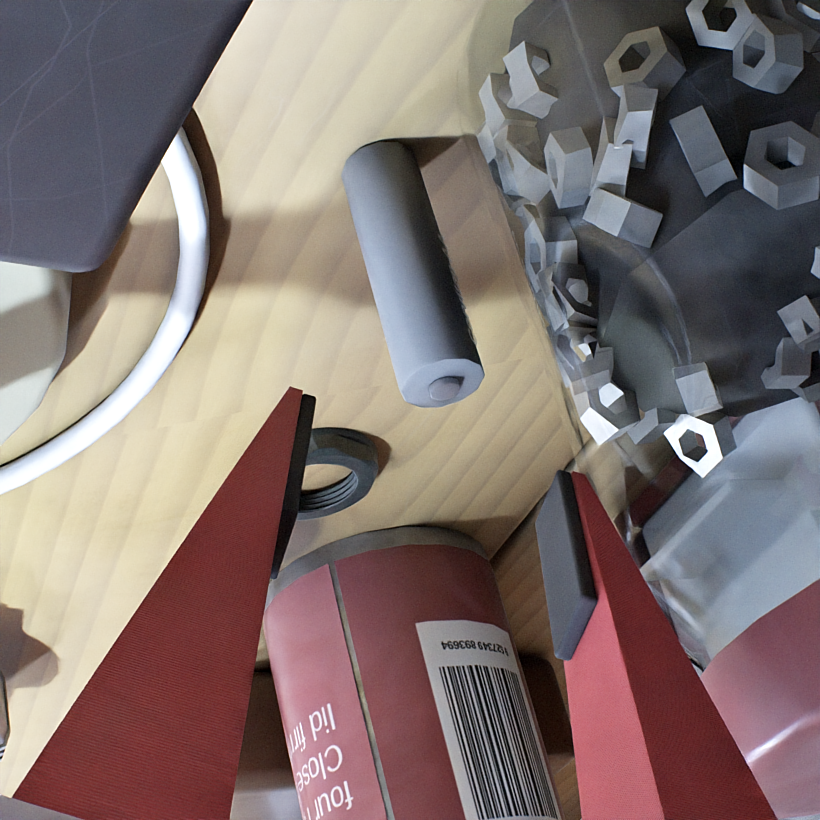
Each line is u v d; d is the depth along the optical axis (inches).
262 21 8.51
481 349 12.14
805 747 6.21
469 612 14.20
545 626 17.67
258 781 15.74
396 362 8.87
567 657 6.18
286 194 9.92
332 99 9.23
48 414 11.44
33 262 4.51
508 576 16.13
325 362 11.76
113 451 12.13
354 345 11.66
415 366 8.69
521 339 12.15
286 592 14.53
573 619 6.11
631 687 5.30
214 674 4.50
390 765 13.09
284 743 16.11
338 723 13.52
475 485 14.15
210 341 11.15
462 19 8.88
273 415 6.61
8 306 9.12
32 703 16.22
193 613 4.79
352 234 10.46
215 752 4.11
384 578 14.11
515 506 14.74
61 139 4.07
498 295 11.53
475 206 10.51
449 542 14.65
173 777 3.94
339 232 10.40
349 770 13.25
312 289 10.90
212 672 4.50
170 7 3.75
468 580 14.48
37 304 9.28
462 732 13.27
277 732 16.16
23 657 15.12
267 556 5.34
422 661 13.64
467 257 11.01
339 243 10.51
